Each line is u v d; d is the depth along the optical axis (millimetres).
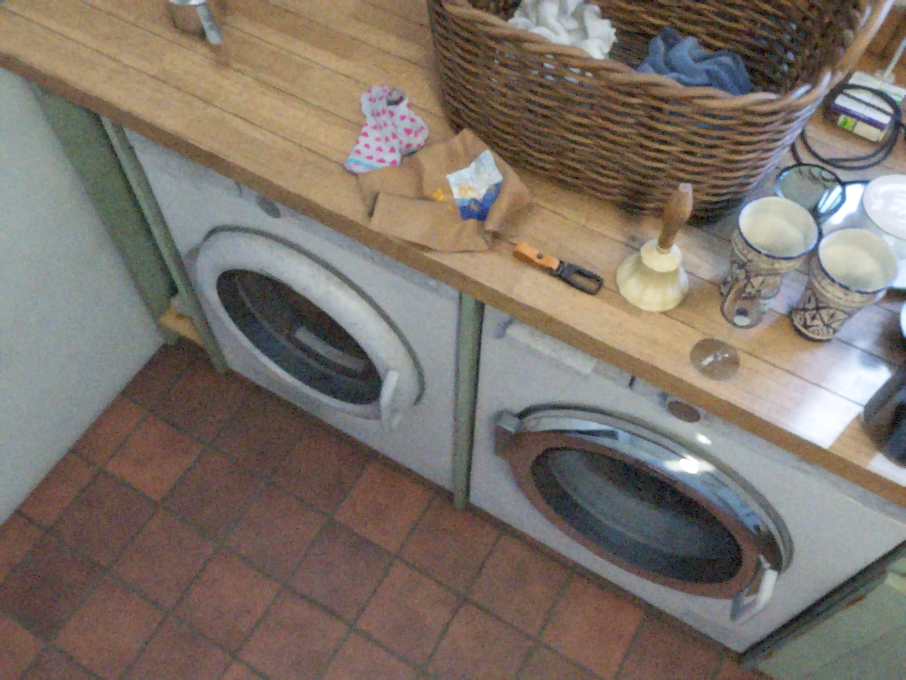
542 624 1672
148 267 1776
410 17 1218
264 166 1070
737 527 1153
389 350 1343
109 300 1749
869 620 1178
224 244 1359
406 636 1658
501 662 1635
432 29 1019
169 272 1849
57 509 1785
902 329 924
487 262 996
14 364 1588
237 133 1099
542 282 982
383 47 1185
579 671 1628
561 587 1709
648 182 973
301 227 1248
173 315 1895
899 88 1111
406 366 1375
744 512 1141
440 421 1533
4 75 1290
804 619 1342
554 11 1064
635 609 1688
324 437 1874
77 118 1424
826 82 841
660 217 1033
